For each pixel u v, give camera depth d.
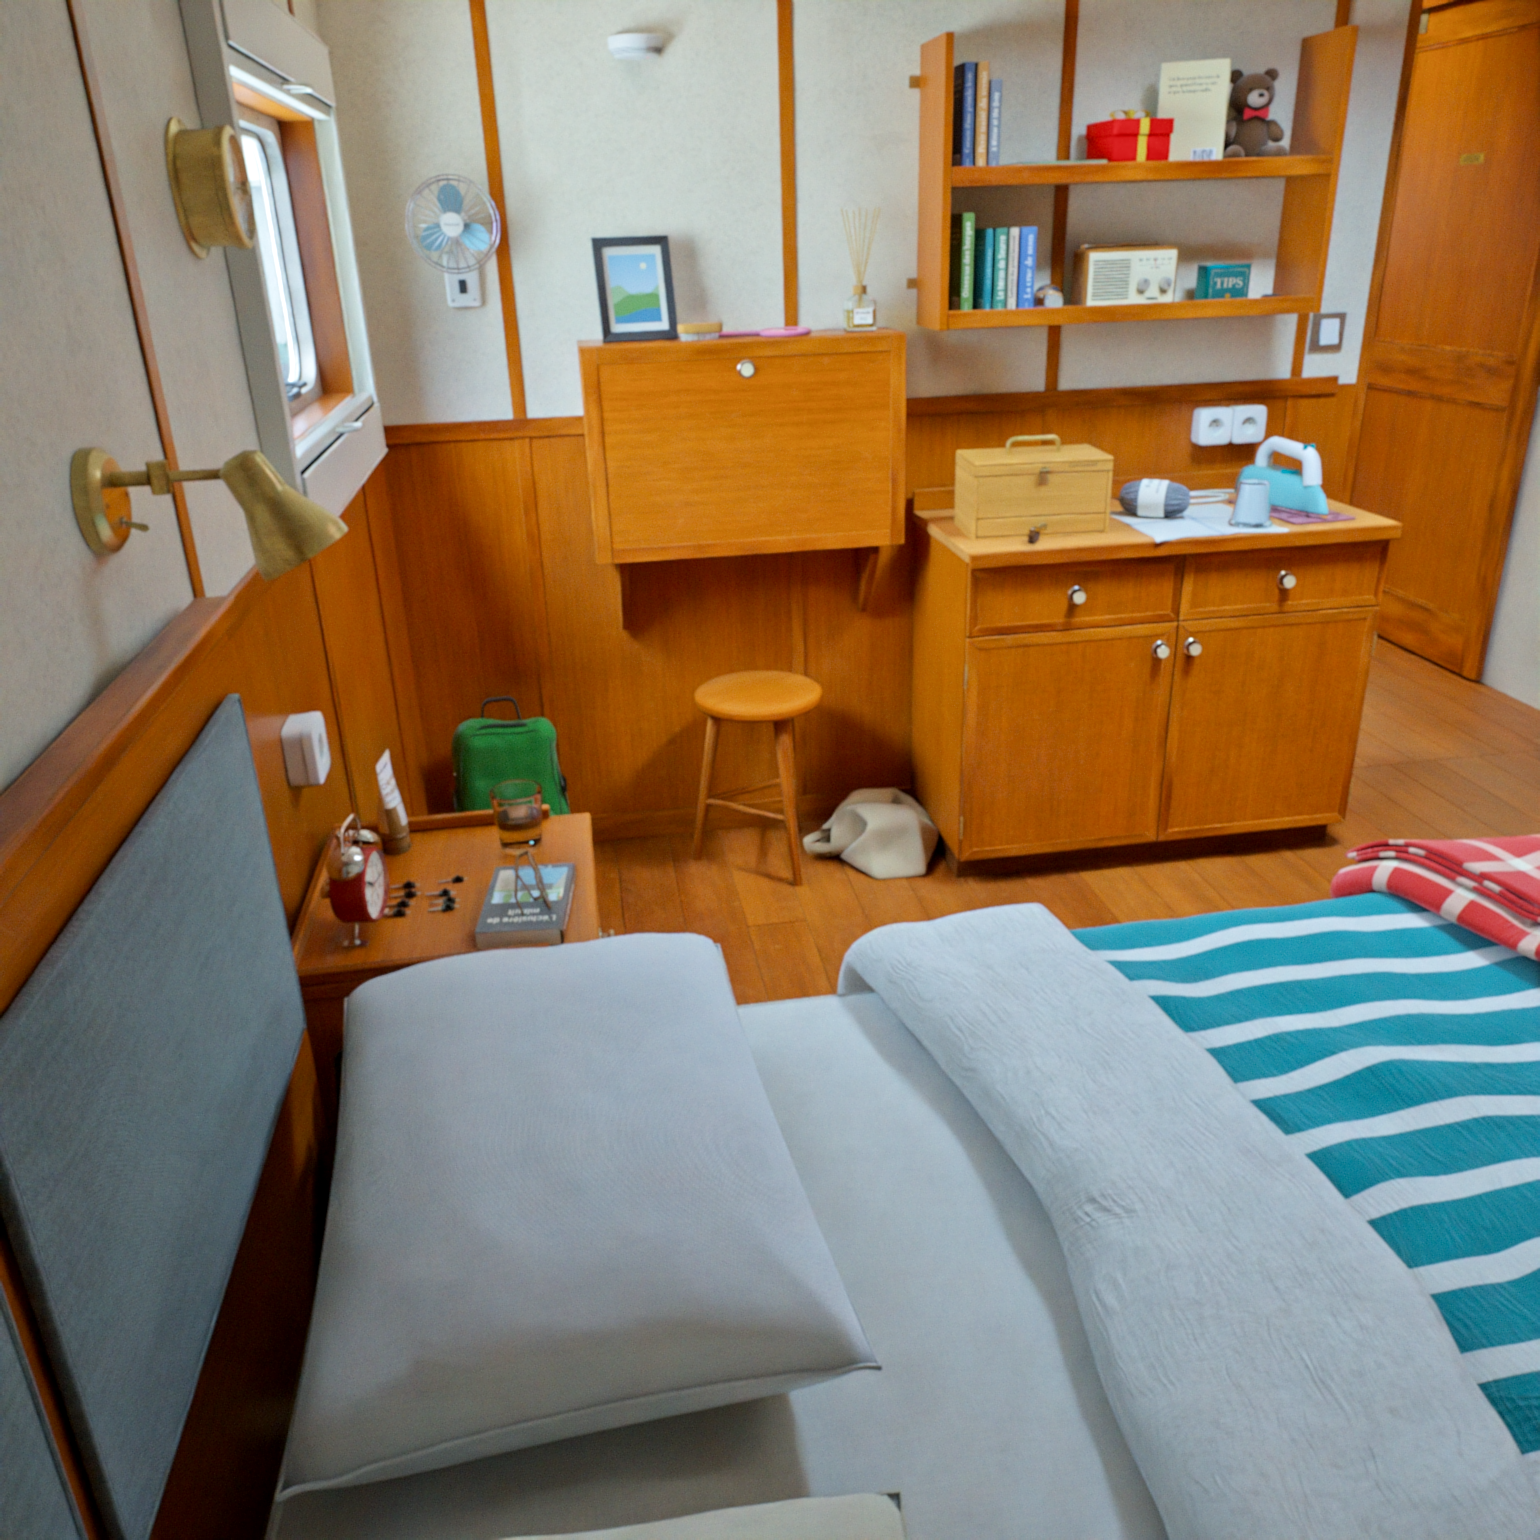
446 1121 1.049
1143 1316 0.996
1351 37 2.650
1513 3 3.729
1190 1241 1.064
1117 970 1.497
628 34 2.565
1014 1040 1.316
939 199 2.662
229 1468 1.103
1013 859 3.035
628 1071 1.110
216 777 1.174
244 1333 1.176
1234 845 3.118
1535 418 3.834
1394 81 2.881
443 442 2.855
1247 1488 0.839
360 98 2.580
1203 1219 1.093
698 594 3.079
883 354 2.748
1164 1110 1.228
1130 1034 1.339
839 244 2.827
